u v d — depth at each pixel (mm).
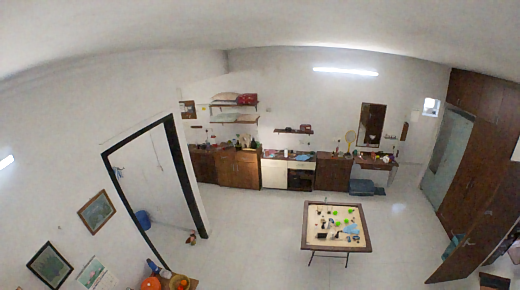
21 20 133
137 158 2503
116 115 1258
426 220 2925
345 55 2899
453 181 2545
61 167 815
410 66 2694
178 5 486
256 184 3985
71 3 208
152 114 1684
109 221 1209
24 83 479
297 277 2350
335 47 2803
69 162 876
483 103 1772
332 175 3733
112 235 1224
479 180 1892
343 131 3576
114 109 1229
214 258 2647
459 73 2255
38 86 585
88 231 999
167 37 1028
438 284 1809
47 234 668
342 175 3690
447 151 2793
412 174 4298
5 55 194
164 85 1795
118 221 1304
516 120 1170
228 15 733
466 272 1638
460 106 2341
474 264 1536
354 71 2968
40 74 558
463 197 2228
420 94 2878
